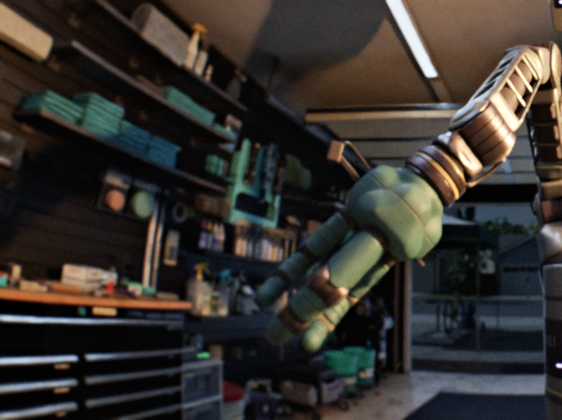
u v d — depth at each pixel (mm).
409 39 2293
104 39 1348
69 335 798
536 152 1176
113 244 1367
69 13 1124
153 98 1532
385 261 514
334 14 2069
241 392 1737
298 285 3131
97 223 1285
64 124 976
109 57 1389
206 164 2107
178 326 1361
